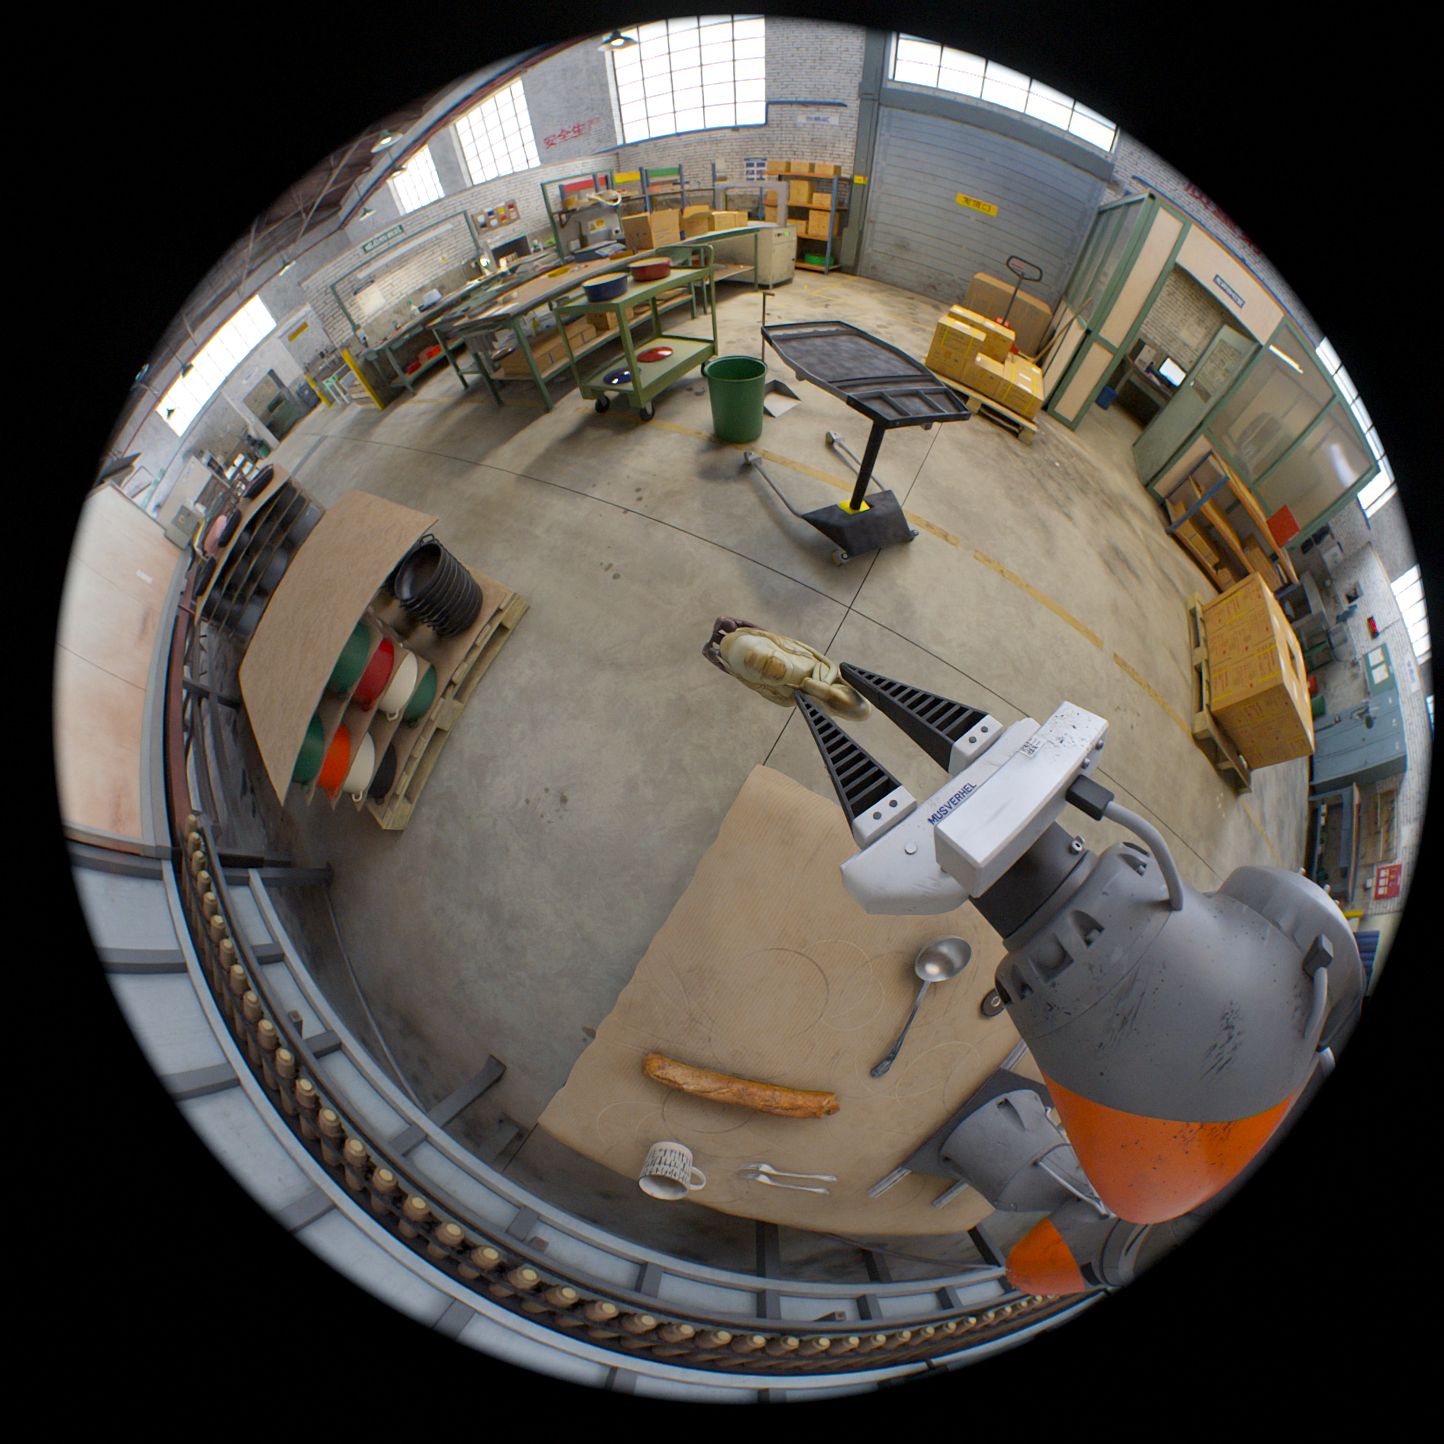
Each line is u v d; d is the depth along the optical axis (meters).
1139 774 1.302
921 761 1.359
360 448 2.285
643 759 1.377
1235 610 1.084
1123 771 1.311
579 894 1.245
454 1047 1.013
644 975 0.520
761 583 1.562
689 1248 0.650
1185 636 1.520
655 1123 0.425
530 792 1.345
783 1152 0.403
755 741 1.389
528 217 1.805
